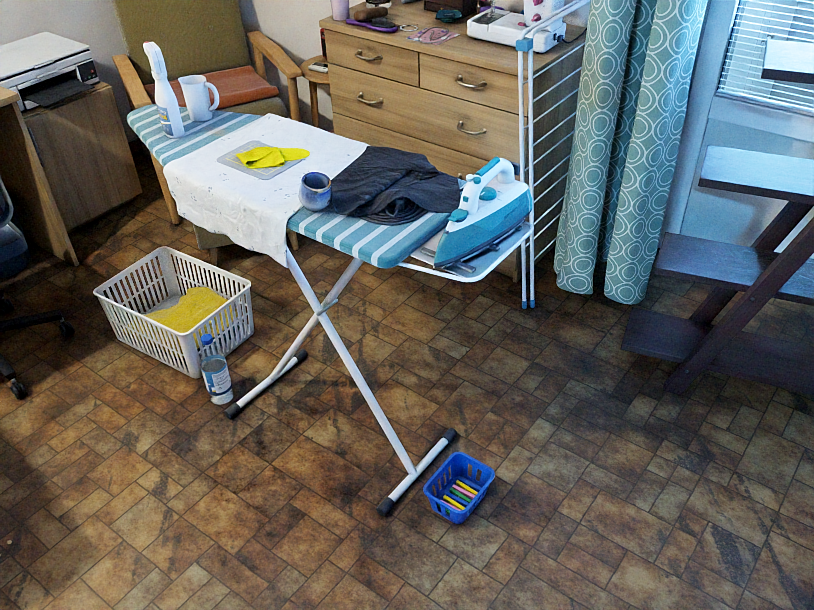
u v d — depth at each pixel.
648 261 2.614
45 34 3.101
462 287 2.867
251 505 2.112
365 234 1.546
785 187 1.935
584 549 1.974
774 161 2.043
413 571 1.938
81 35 3.377
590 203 2.465
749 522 2.025
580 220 2.519
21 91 2.926
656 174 2.383
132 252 3.115
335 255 3.057
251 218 1.668
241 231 1.712
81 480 2.199
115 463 2.245
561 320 2.699
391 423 2.337
